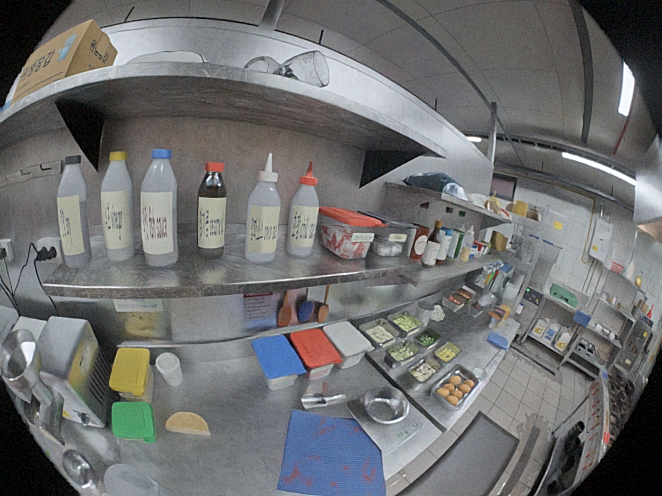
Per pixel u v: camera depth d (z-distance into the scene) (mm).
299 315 793
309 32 980
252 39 405
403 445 447
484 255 1317
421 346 888
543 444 523
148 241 294
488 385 1469
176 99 278
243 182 564
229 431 430
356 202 783
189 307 590
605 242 1118
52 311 277
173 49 310
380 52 1115
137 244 382
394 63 1223
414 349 867
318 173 669
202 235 378
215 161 504
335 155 676
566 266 1863
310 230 490
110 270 257
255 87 258
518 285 1402
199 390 535
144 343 526
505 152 2235
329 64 543
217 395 542
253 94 289
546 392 1106
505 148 2095
